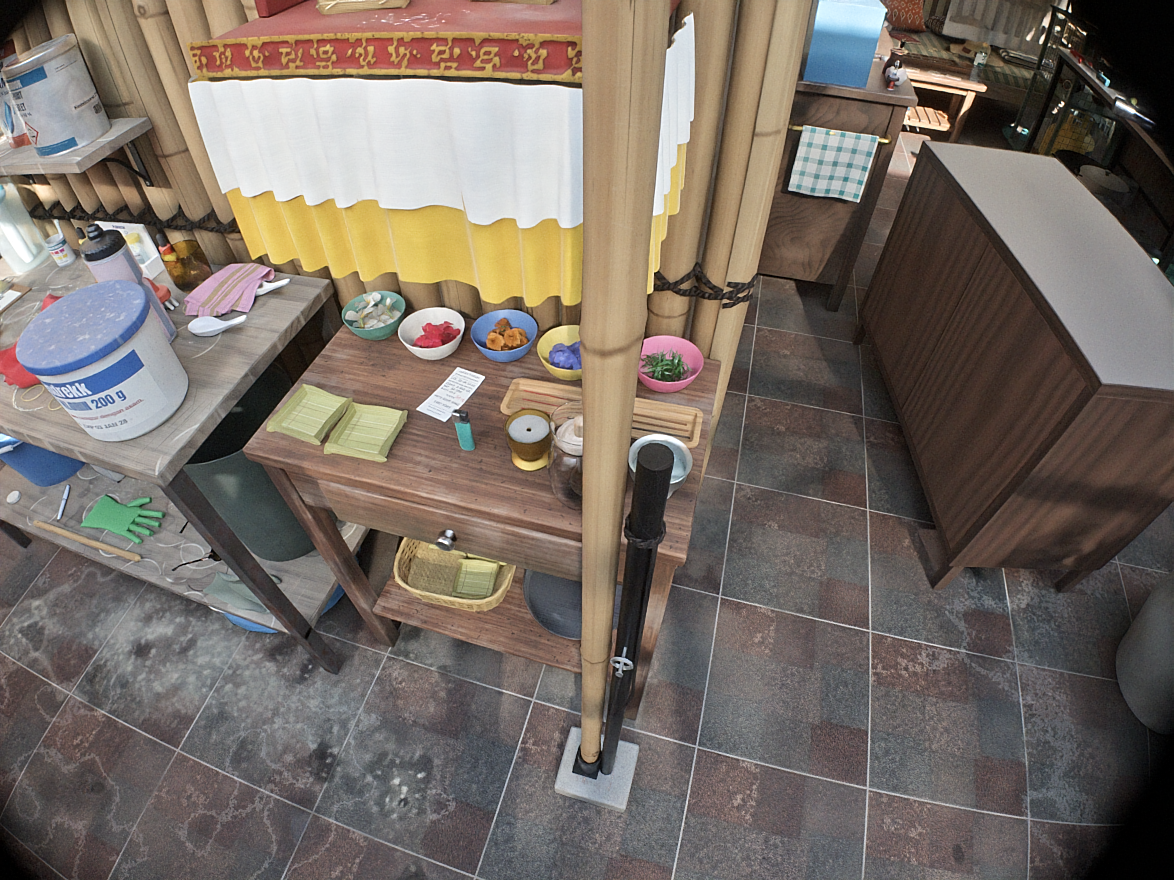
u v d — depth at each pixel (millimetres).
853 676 1427
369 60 498
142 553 1443
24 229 1313
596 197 286
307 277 1133
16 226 1197
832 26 1644
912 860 1150
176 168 1046
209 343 1013
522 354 1009
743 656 1476
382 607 1361
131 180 1116
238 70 536
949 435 1500
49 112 827
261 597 1149
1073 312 1102
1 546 1743
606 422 404
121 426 836
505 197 551
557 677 1459
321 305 1115
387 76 829
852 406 2023
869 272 2548
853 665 1445
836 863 1162
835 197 2034
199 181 1084
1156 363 1001
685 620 1545
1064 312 1102
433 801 1281
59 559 1710
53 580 1661
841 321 2327
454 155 531
